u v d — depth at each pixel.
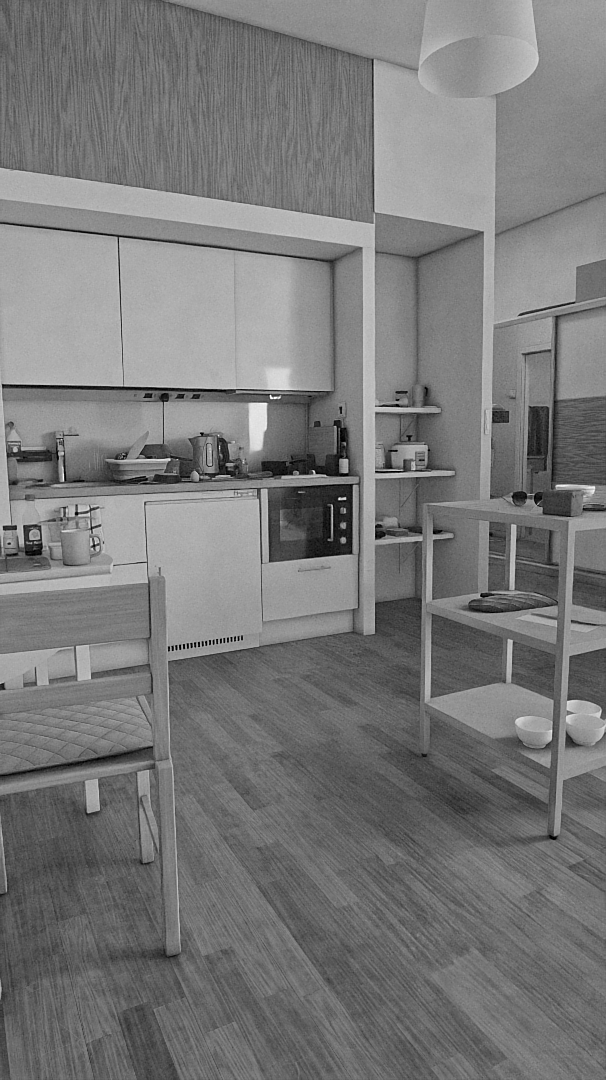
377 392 4.423
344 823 1.923
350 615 3.894
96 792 1.983
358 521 3.759
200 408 3.884
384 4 2.992
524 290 6.186
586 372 4.989
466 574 4.254
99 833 1.885
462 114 3.718
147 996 1.311
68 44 2.790
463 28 2.068
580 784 2.113
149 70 2.951
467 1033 1.213
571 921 1.500
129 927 1.507
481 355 3.984
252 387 3.668
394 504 4.587
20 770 1.284
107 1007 1.284
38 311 3.137
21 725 1.453
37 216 2.963
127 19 2.883
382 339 4.394
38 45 2.739
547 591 4.864
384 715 2.691
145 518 3.229
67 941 1.463
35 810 2.008
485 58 2.393
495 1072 1.132
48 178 2.811
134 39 2.906
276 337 3.698
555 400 5.268
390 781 2.160
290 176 3.312
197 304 3.465
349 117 3.419
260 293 3.626
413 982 1.338
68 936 1.478
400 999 1.296
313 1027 1.234
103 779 2.197
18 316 3.100
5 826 1.921
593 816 1.928
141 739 1.402
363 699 2.864
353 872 1.698
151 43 2.940
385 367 4.429
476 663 3.306
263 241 3.412
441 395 4.337
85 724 1.453
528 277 6.131
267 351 3.683
